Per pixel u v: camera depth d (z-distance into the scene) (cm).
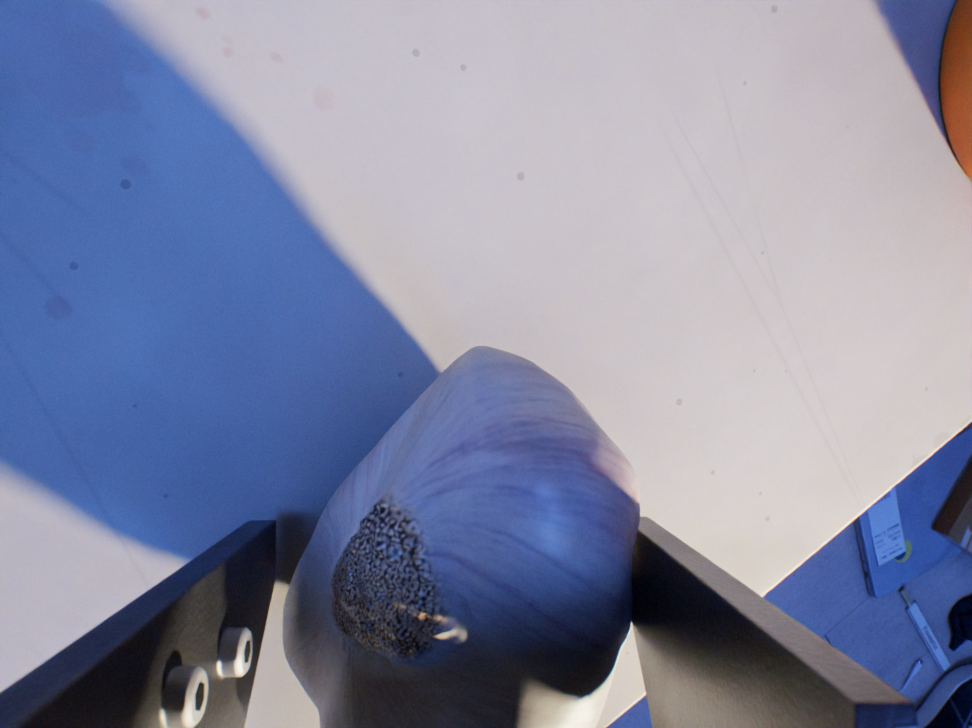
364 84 12.6
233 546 10.2
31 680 5.7
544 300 14.4
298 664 11.5
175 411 12.5
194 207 12.1
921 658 125.2
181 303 12.3
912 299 17.3
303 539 13.6
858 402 17.3
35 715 5.1
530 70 13.5
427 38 12.8
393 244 13.2
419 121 13.0
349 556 10.3
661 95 14.4
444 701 9.7
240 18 11.9
